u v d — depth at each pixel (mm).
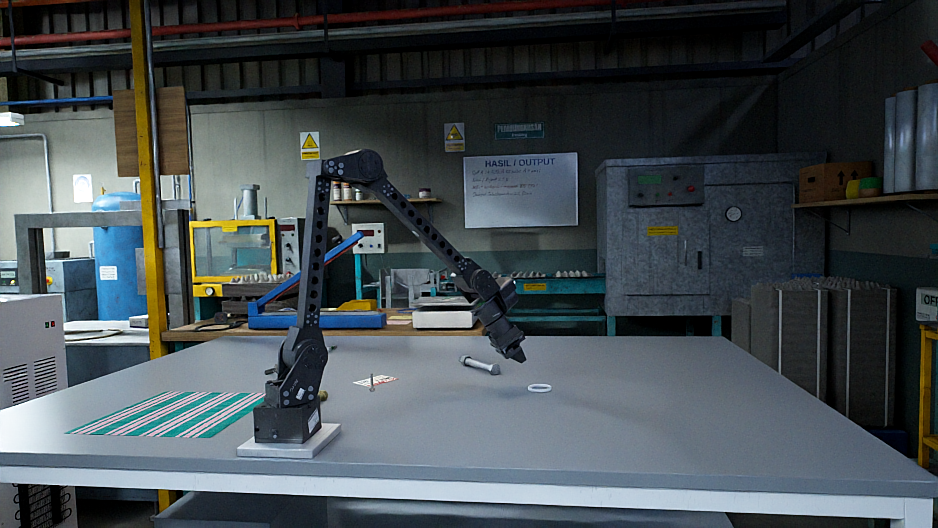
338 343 2154
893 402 3111
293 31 5417
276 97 5478
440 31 4931
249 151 5283
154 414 1351
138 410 1384
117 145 2496
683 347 1941
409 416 1295
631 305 4077
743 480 954
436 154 5084
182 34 5572
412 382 1581
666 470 980
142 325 2893
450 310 2368
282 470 1062
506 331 1440
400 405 1377
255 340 2254
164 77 5608
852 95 3584
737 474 958
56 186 5530
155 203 2462
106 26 5652
